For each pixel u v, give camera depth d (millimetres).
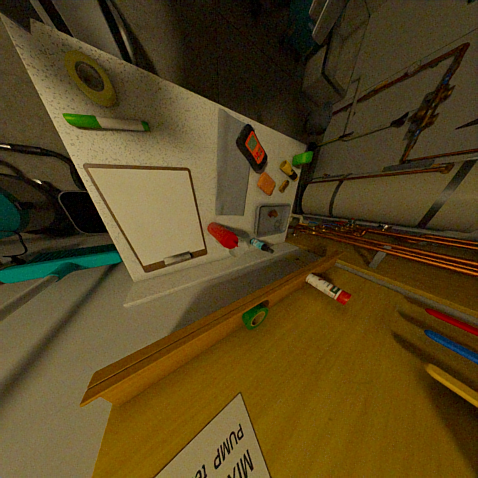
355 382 171
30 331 236
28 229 567
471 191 661
